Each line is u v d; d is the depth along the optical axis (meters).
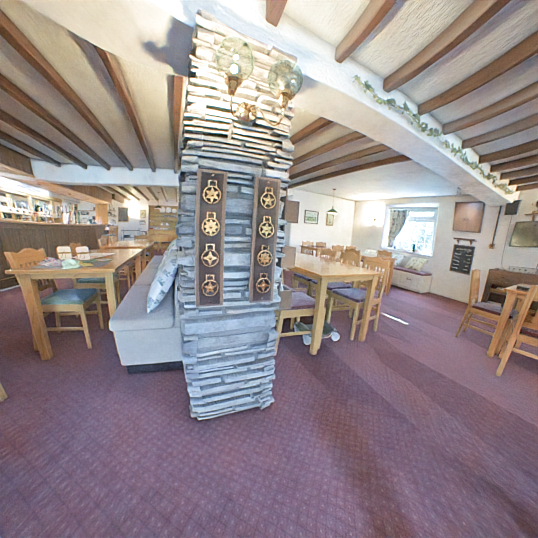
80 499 0.642
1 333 1.565
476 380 1.392
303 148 2.676
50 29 1.022
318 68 0.971
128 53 0.836
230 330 1.041
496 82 1.120
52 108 1.620
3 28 1.004
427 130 1.418
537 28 0.911
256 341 1.118
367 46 0.956
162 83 1.323
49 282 1.540
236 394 1.116
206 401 1.044
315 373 1.587
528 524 0.690
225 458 0.848
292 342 2.062
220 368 1.033
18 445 0.793
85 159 2.891
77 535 0.581
